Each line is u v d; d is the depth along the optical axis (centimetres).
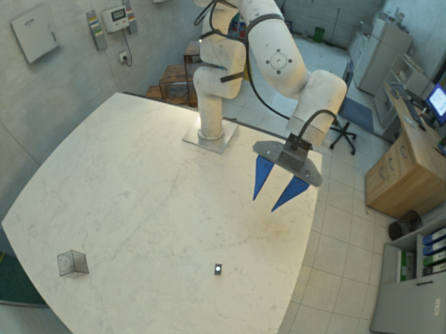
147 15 157.9
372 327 78.7
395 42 179.3
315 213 144.6
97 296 43.3
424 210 105.6
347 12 347.9
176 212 63.1
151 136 84.7
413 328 44.1
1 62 55.2
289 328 92.3
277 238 57.8
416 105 132.8
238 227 60.3
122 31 142.6
